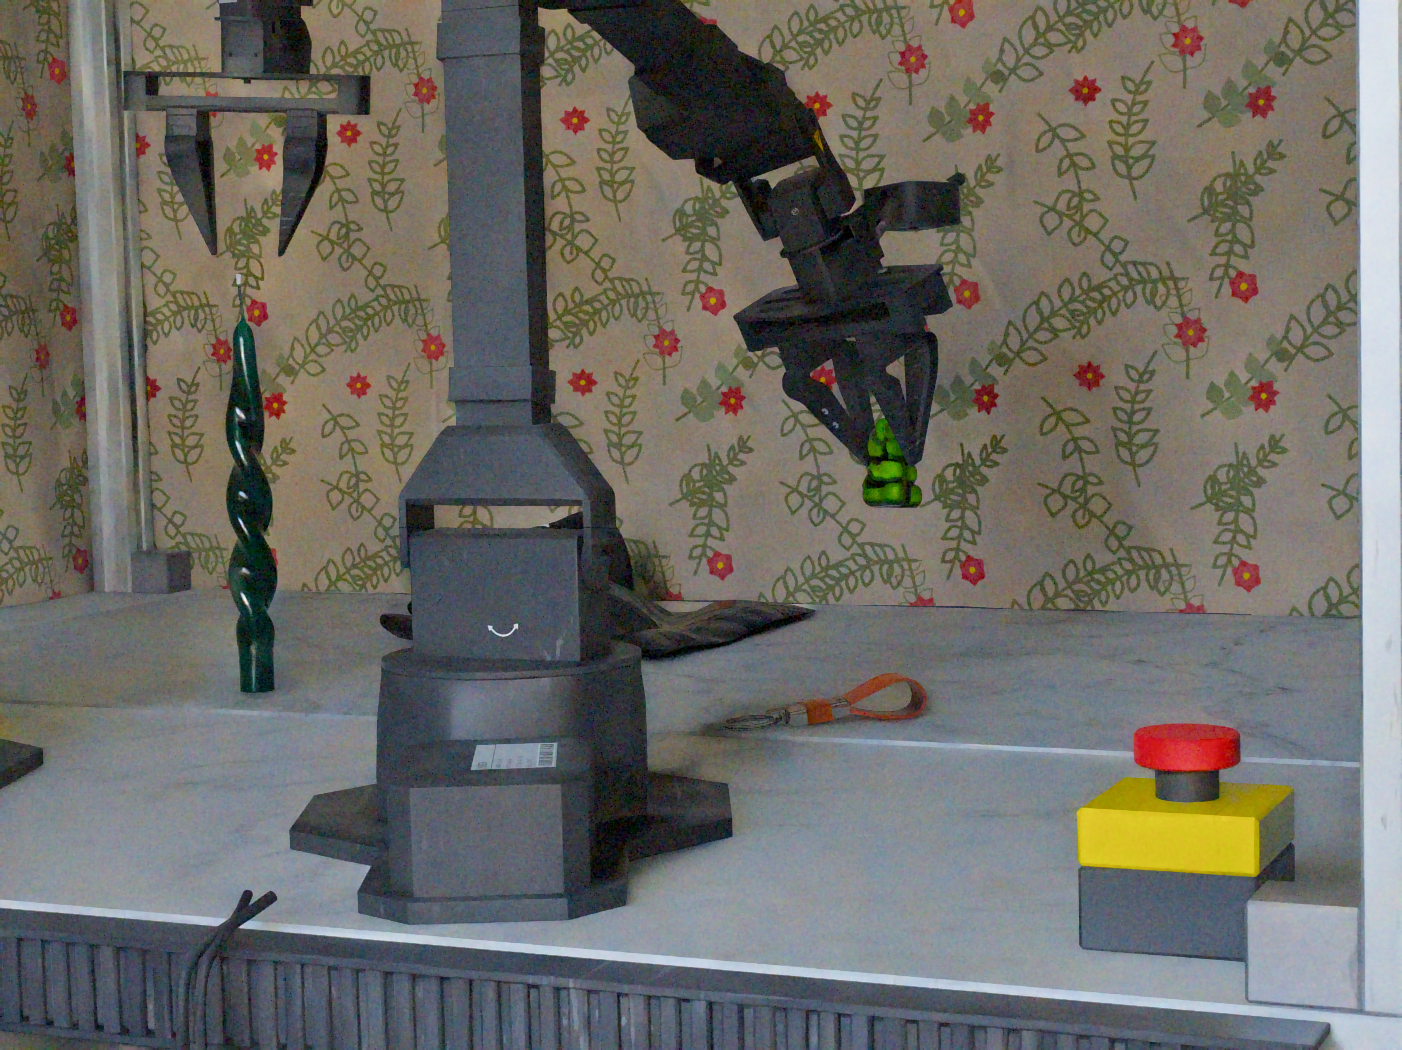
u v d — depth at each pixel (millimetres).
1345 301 1932
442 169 2223
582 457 1229
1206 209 1967
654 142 1475
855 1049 935
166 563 2322
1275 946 903
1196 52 1960
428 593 1243
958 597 2078
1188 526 1992
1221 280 1967
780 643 1863
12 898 1125
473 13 1213
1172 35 1965
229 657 1868
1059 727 1475
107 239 2315
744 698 1612
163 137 2339
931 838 1197
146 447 2359
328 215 2277
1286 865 1004
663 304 2153
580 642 1214
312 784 1375
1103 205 1997
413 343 2251
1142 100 1975
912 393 1573
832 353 1602
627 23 1356
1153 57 1970
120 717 1621
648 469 2171
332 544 2304
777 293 1626
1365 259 869
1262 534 1966
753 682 1678
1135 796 1004
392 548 2280
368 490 2286
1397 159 862
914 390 1572
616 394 2181
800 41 2083
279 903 1102
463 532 1241
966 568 2072
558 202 2184
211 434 2346
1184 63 1964
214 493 2350
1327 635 1828
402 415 2263
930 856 1159
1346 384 1937
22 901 1121
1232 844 961
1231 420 1972
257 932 1064
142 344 2352
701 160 1521
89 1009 1072
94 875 1167
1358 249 870
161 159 2341
